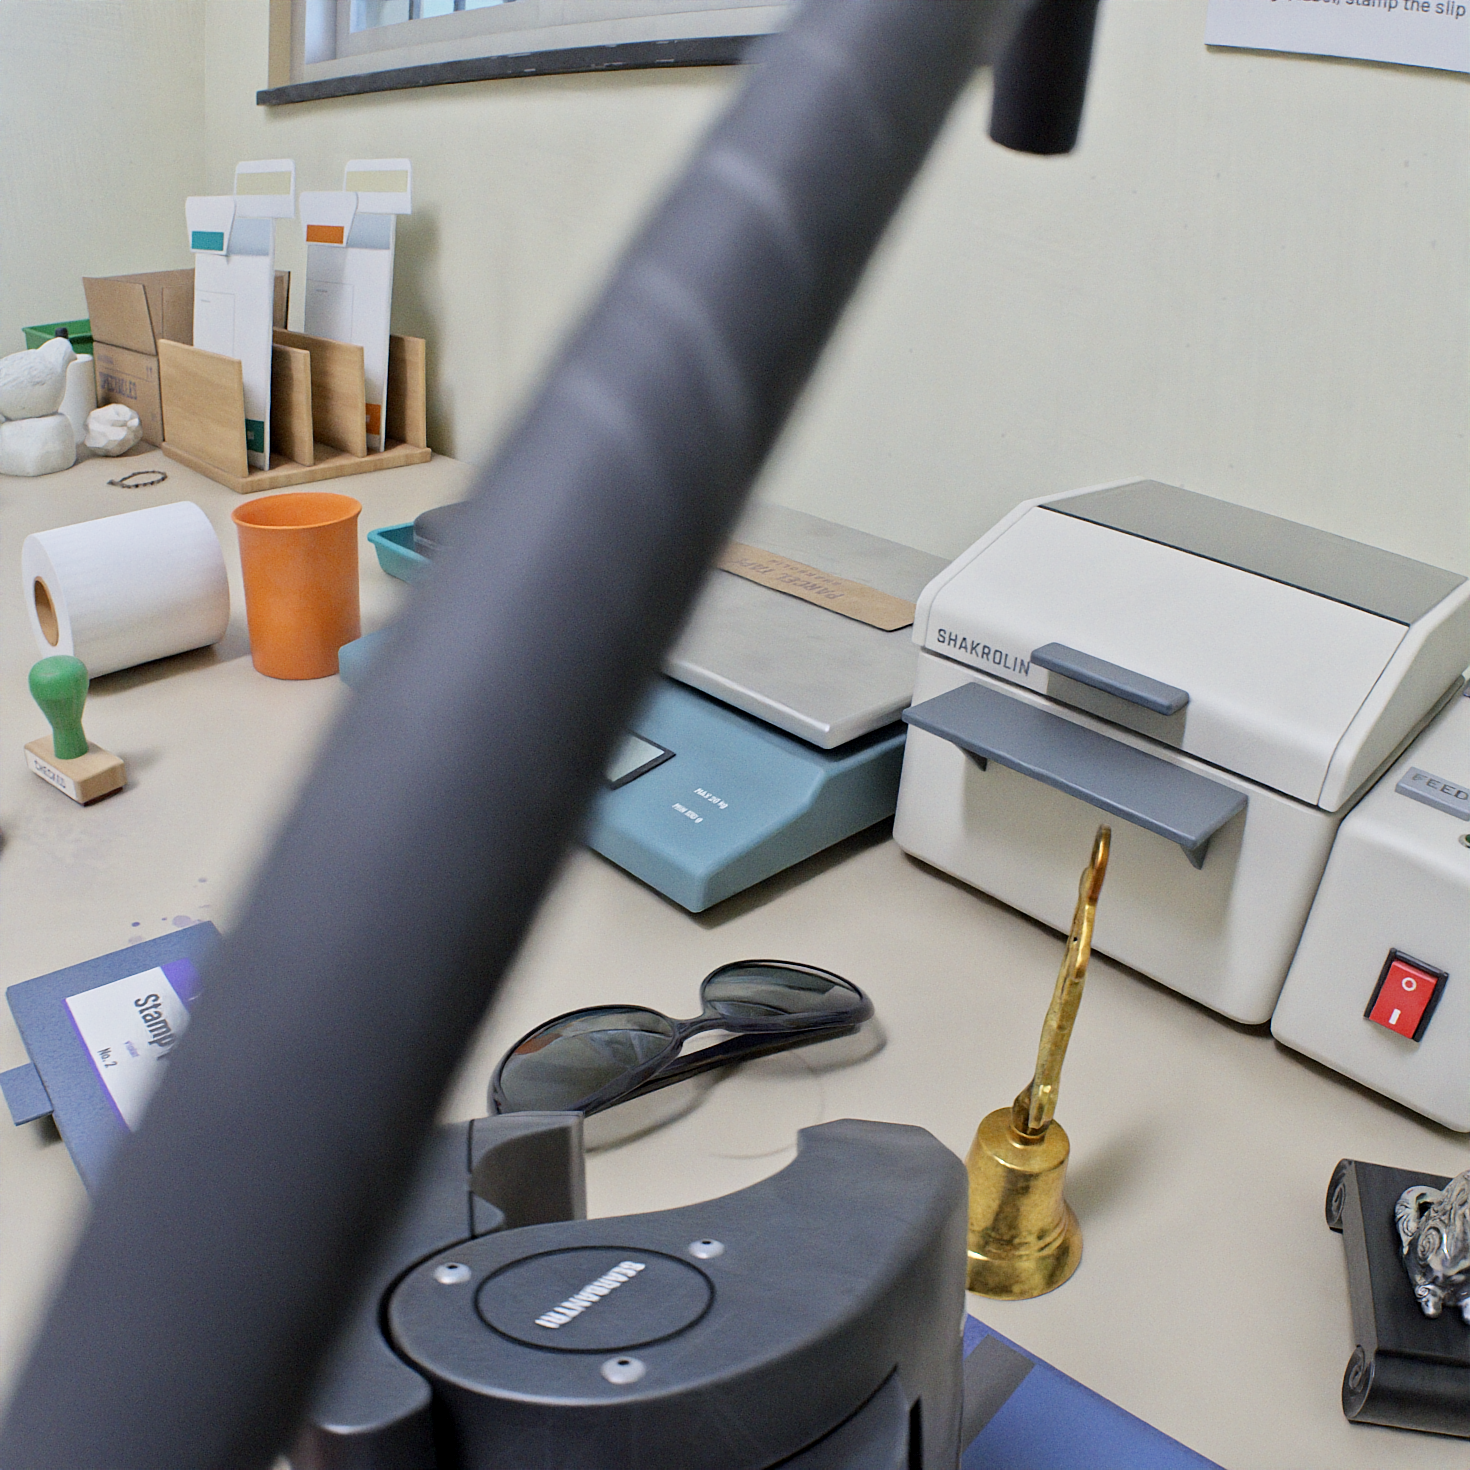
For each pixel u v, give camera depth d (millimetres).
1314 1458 271
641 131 904
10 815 517
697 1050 418
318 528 638
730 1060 412
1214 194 609
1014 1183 319
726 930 486
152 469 1114
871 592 663
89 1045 365
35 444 1071
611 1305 113
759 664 560
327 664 680
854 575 693
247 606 668
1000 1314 319
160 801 542
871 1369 114
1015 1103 323
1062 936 496
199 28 1399
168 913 462
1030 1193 320
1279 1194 363
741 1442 100
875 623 618
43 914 451
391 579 844
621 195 941
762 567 689
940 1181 148
